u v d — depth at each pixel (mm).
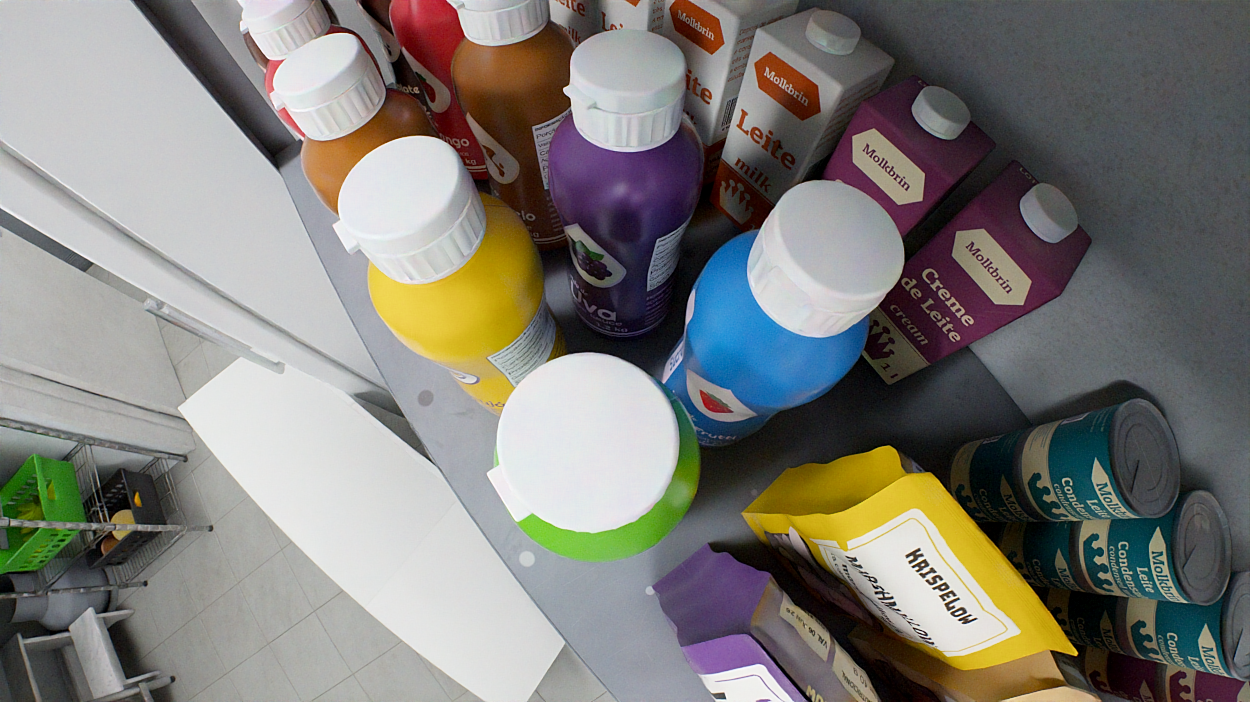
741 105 304
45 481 1045
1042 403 337
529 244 199
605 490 112
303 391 1048
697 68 311
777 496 301
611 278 280
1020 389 353
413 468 1002
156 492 1451
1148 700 199
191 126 393
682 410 170
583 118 180
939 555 156
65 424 1064
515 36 216
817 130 264
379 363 368
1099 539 217
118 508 1413
